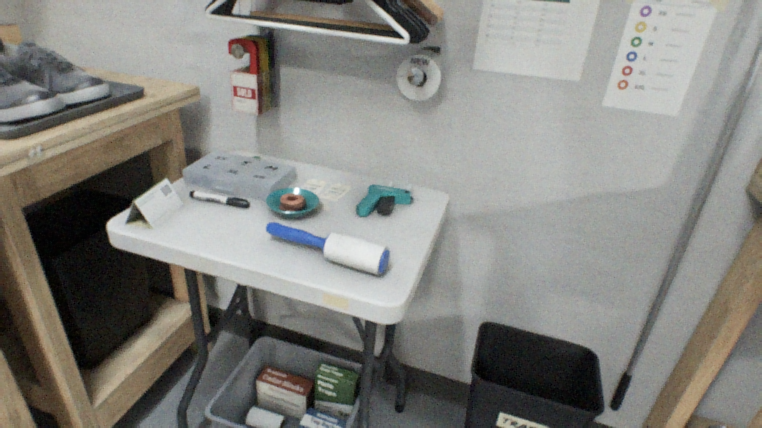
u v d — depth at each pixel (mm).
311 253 838
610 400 1266
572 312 1181
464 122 1050
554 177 1040
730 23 813
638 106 920
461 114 1044
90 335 1165
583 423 1030
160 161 1229
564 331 1214
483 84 999
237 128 1257
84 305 1120
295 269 793
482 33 952
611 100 931
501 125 1026
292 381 1354
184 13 1152
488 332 1249
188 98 1144
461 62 993
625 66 896
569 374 1223
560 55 924
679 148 931
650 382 1199
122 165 1464
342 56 1072
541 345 1214
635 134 946
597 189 1021
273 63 1099
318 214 963
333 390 1301
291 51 1107
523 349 1237
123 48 1259
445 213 1042
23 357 1230
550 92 963
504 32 938
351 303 750
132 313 1298
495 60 968
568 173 1026
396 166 1155
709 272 1023
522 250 1147
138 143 1072
